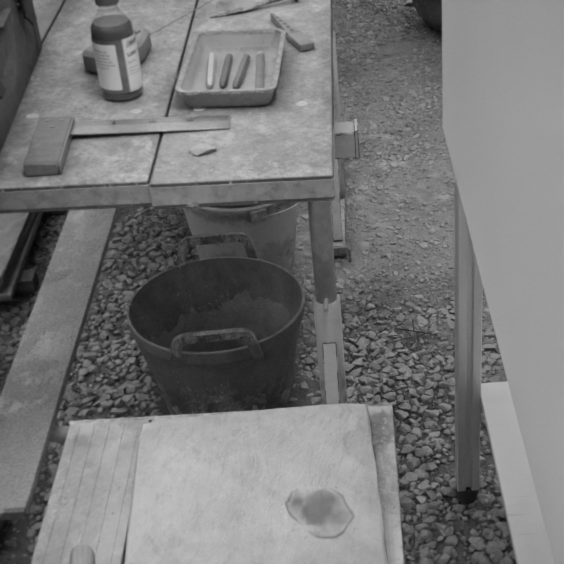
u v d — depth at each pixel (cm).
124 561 129.6
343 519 129.8
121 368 241.7
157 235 286.5
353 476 135.6
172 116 155.8
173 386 214.3
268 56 171.5
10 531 202.4
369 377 236.0
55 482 138.9
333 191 142.4
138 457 139.1
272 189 141.7
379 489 136.7
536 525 167.9
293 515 130.5
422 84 357.9
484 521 202.4
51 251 280.2
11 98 155.6
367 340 246.3
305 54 172.9
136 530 128.9
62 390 194.2
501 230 116.1
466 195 144.7
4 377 238.8
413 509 205.5
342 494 133.1
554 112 84.6
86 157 146.3
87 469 140.7
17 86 159.4
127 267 274.0
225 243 252.1
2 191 140.4
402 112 341.2
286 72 167.4
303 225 288.2
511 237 109.7
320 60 170.9
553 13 82.5
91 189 141.0
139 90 160.8
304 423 143.5
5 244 263.0
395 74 365.4
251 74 166.1
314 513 130.4
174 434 142.4
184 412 219.0
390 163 314.6
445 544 198.0
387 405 149.6
